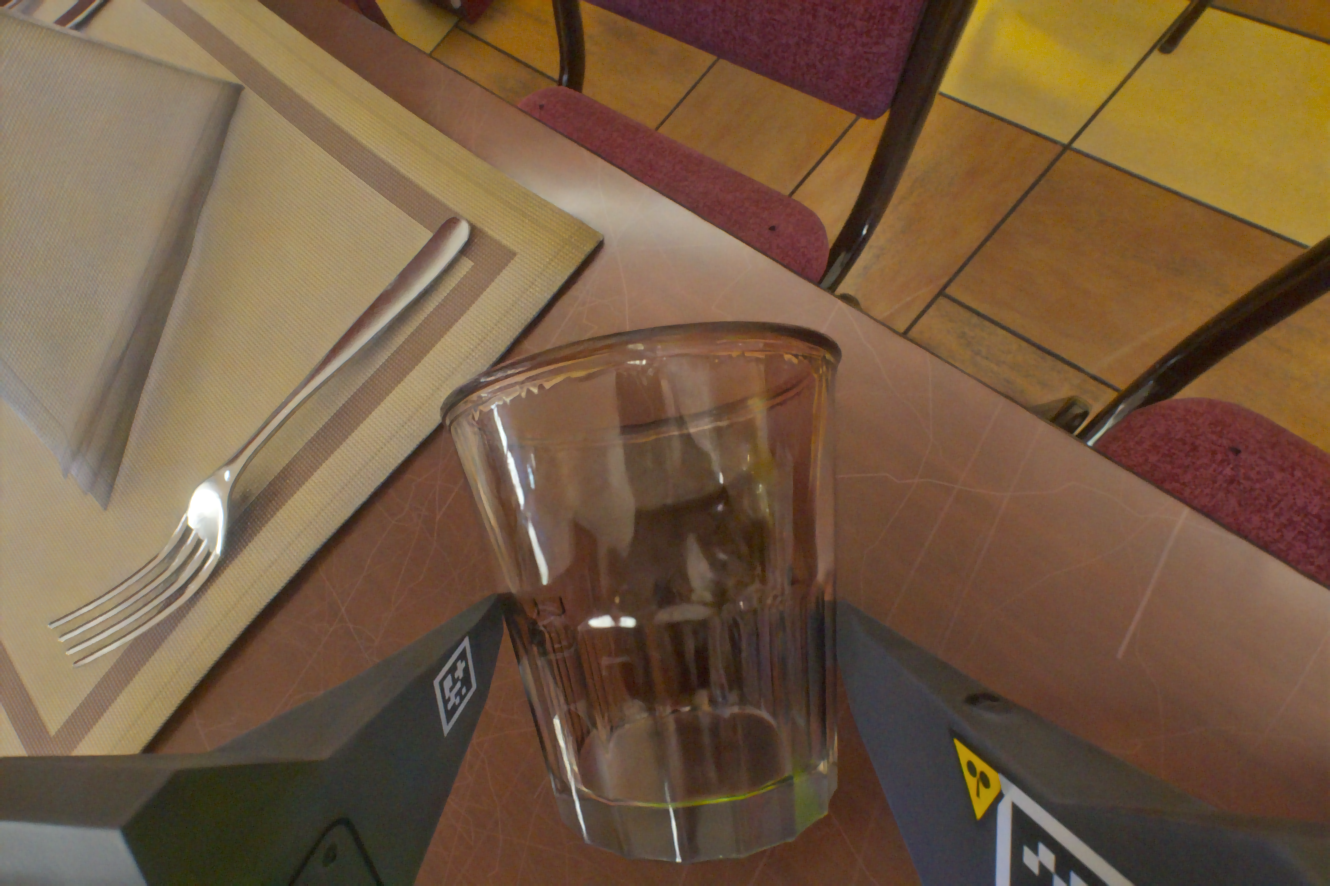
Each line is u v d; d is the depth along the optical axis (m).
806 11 0.402
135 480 0.226
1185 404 0.393
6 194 0.196
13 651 0.223
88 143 0.215
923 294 0.905
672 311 0.186
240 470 0.196
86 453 0.216
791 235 0.483
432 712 0.096
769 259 0.181
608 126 0.556
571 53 0.611
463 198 0.215
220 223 0.246
